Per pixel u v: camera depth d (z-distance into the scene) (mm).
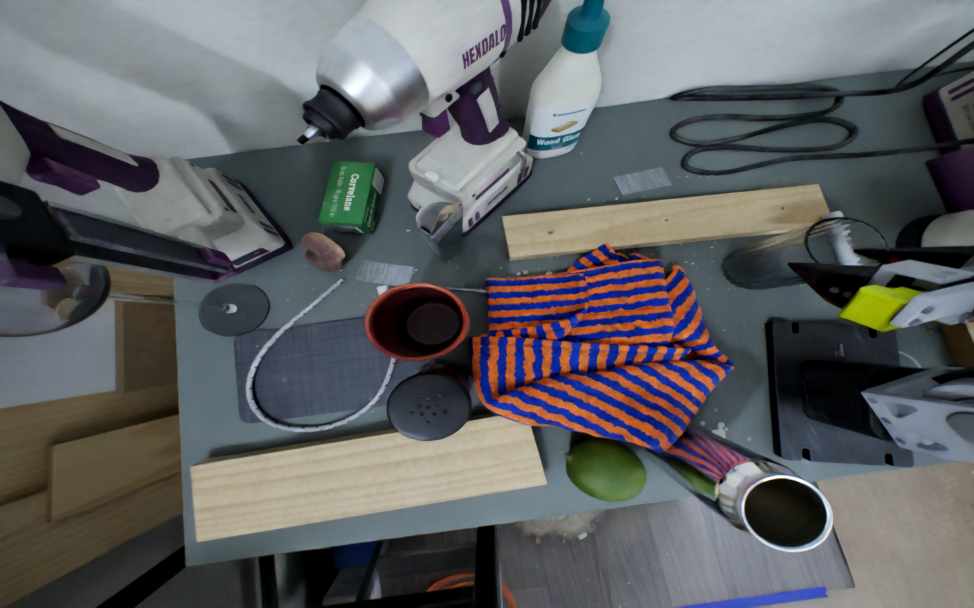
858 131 369
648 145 377
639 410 275
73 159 209
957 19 328
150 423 489
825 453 304
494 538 499
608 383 284
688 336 301
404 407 211
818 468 311
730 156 373
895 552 952
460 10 139
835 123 377
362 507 293
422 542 976
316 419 326
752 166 363
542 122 307
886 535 960
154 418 532
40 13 218
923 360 328
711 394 325
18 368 394
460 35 144
